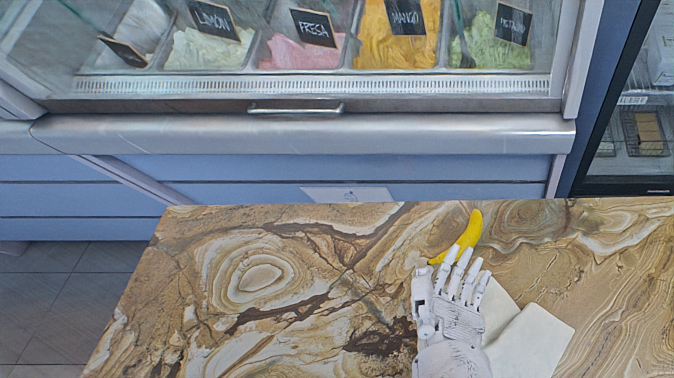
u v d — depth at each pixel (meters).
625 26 0.556
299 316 0.478
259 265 0.514
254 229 0.542
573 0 0.462
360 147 0.654
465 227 0.542
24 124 0.630
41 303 1.223
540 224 0.544
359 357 0.453
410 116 0.634
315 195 0.894
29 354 1.142
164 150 0.664
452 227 0.542
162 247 0.529
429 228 0.542
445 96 0.603
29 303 1.223
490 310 0.445
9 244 1.277
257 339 0.464
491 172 0.793
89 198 0.916
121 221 1.056
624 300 0.486
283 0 0.762
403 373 0.443
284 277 0.505
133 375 0.444
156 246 0.530
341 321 0.475
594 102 0.713
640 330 0.467
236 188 0.864
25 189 0.871
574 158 0.901
